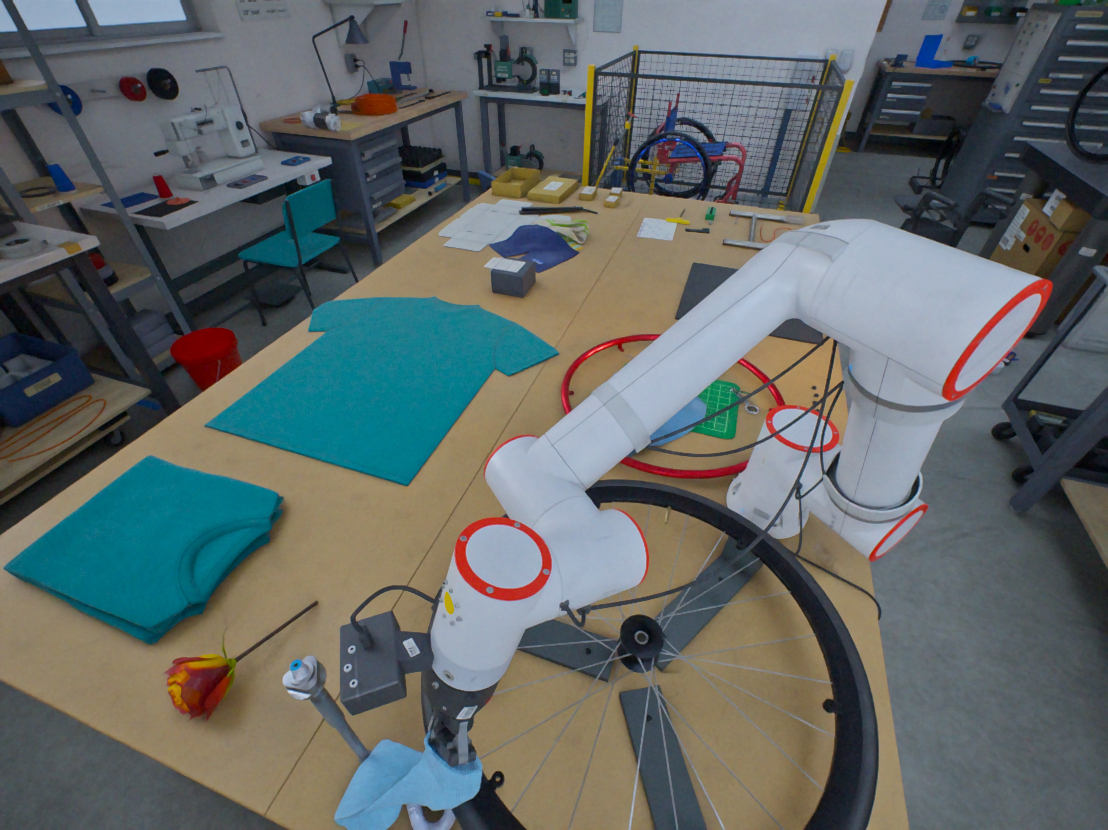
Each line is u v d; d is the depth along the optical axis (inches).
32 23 90.63
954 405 19.86
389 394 48.37
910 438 22.01
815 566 34.92
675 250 75.20
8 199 76.00
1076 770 54.81
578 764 25.98
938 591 70.65
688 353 20.42
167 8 108.96
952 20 231.12
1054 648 64.80
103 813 51.04
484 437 44.28
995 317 15.48
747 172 173.05
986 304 15.72
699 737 24.33
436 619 17.06
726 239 76.45
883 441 22.76
